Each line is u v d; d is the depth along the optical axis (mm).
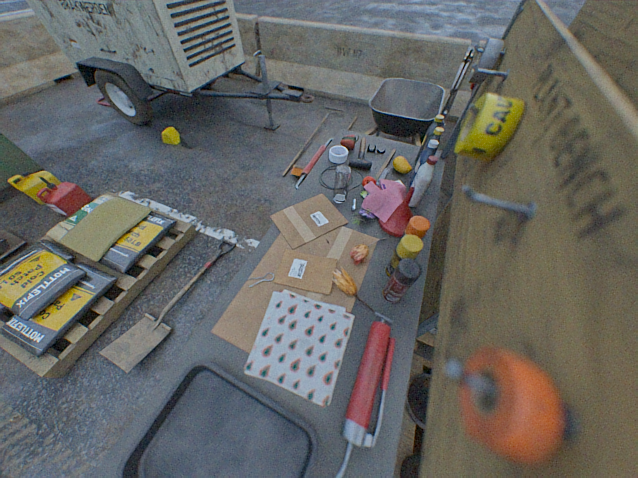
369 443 544
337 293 791
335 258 874
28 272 1445
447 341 463
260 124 3144
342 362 669
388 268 807
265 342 692
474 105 533
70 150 2760
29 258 1516
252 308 758
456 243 603
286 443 560
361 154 1223
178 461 540
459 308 462
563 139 335
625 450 159
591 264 228
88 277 1530
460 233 600
